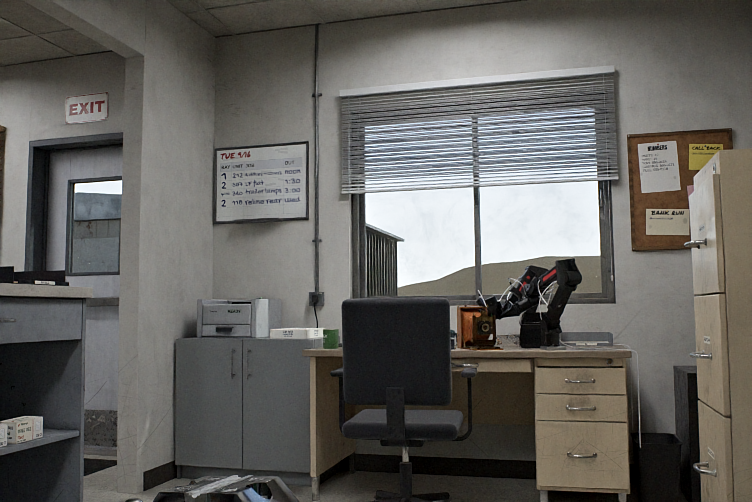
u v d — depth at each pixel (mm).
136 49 3700
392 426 2789
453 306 4022
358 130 4227
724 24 3759
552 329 3251
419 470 3992
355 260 4261
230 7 4115
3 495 2607
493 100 4085
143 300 3698
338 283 4213
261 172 4389
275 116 4411
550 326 3240
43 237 4941
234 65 4518
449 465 3951
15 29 4373
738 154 1754
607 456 3052
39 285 2339
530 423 3811
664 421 3679
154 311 3794
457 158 4065
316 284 4227
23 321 2288
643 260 3773
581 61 3945
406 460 3031
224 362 3866
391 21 4262
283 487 1562
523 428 3865
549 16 4013
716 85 3746
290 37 4430
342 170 4227
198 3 4065
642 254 3777
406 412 3167
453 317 4017
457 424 2899
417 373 2804
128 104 3773
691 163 3737
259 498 1471
